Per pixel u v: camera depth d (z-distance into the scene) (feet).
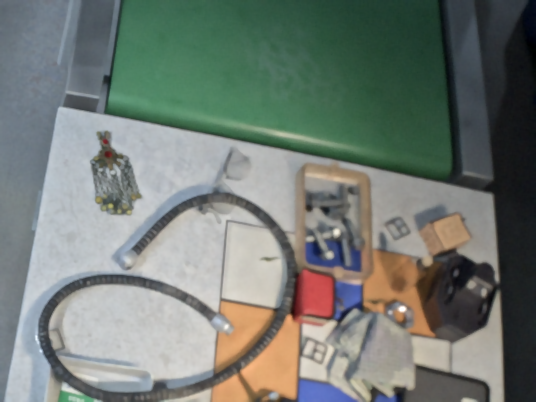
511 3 8.450
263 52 5.057
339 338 4.253
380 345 4.181
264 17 5.171
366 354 4.160
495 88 7.949
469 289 4.240
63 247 4.457
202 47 5.041
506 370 6.723
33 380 4.154
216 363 4.237
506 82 7.992
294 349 4.290
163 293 4.347
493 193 7.438
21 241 6.958
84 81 4.837
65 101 4.882
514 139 7.709
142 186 4.635
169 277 4.422
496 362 4.323
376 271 4.501
